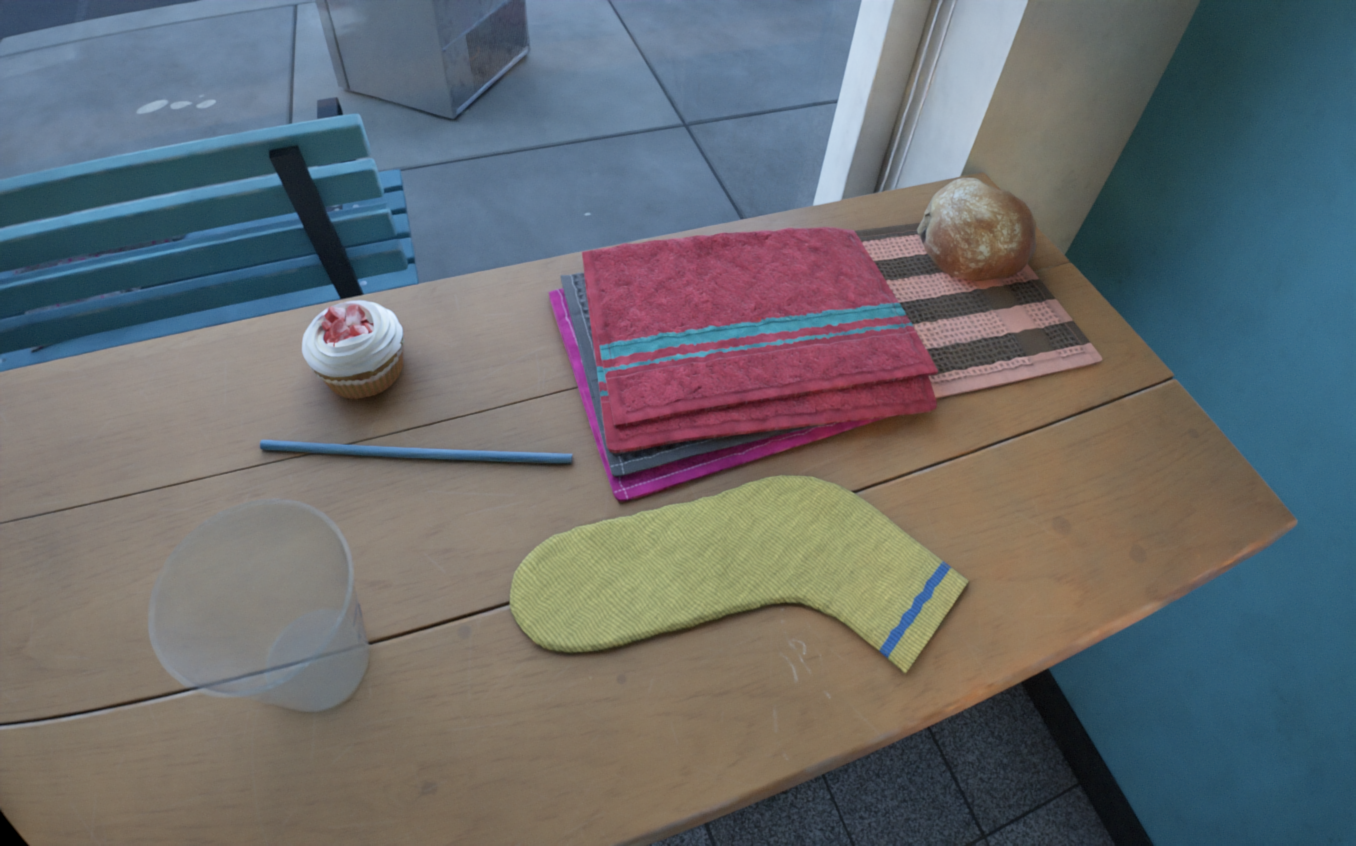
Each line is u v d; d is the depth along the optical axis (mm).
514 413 523
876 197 722
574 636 417
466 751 374
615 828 355
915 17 789
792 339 558
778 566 455
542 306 594
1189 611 904
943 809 1130
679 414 509
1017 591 457
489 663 407
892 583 454
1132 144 867
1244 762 839
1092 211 948
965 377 571
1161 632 955
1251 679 821
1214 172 771
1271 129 698
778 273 606
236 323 559
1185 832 945
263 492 466
